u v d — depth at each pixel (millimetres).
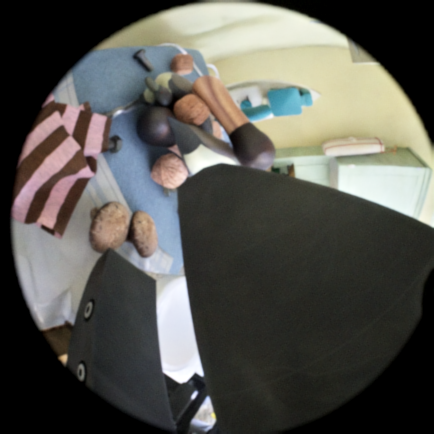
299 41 541
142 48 182
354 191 968
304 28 328
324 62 736
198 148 209
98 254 158
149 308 62
